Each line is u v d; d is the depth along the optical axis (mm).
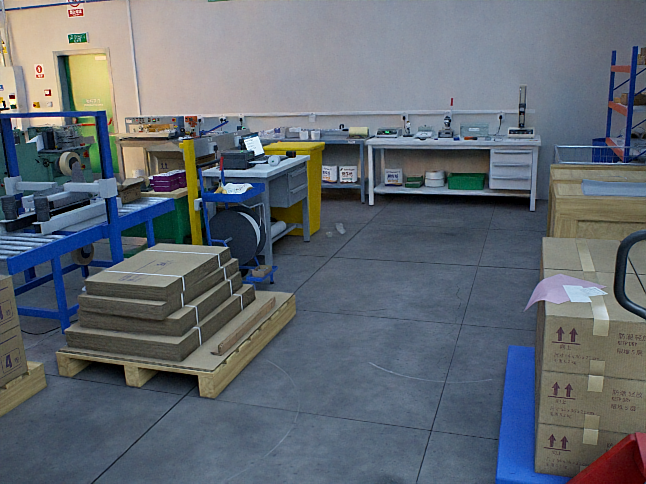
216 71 8631
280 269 5313
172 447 2798
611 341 2080
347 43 7969
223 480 2556
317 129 8059
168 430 2935
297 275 5139
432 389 3232
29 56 9530
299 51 8192
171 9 8596
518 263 5246
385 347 3745
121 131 9365
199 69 8703
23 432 2949
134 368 3332
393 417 2983
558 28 7164
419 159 8076
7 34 9443
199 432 2911
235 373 3432
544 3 7140
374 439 2809
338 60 8063
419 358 3586
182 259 3791
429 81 7777
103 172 3989
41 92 9635
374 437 2825
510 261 5308
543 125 7495
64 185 4135
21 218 4047
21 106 9655
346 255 5650
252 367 3547
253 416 3035
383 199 8045
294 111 8432
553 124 7457
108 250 6093
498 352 3623
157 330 3379
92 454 2760
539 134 7537
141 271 3582
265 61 8373
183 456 2728
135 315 3357
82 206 4365
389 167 8227
